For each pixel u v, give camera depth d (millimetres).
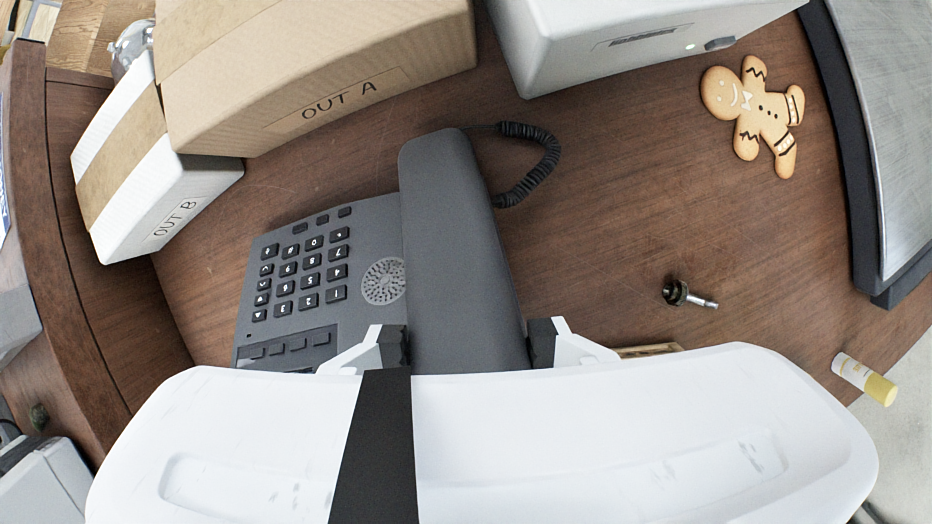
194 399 81
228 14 158
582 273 274
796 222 253
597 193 263
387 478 53
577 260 273
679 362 93
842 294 260
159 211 221
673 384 85
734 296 270
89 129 197
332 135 267
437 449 72
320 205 277
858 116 189
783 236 257
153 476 53
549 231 270
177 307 306
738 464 58
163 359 281
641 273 272
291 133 250
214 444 67
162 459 59
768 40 226
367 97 238
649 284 273
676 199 259
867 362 271
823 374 277
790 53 225
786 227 255
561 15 130
